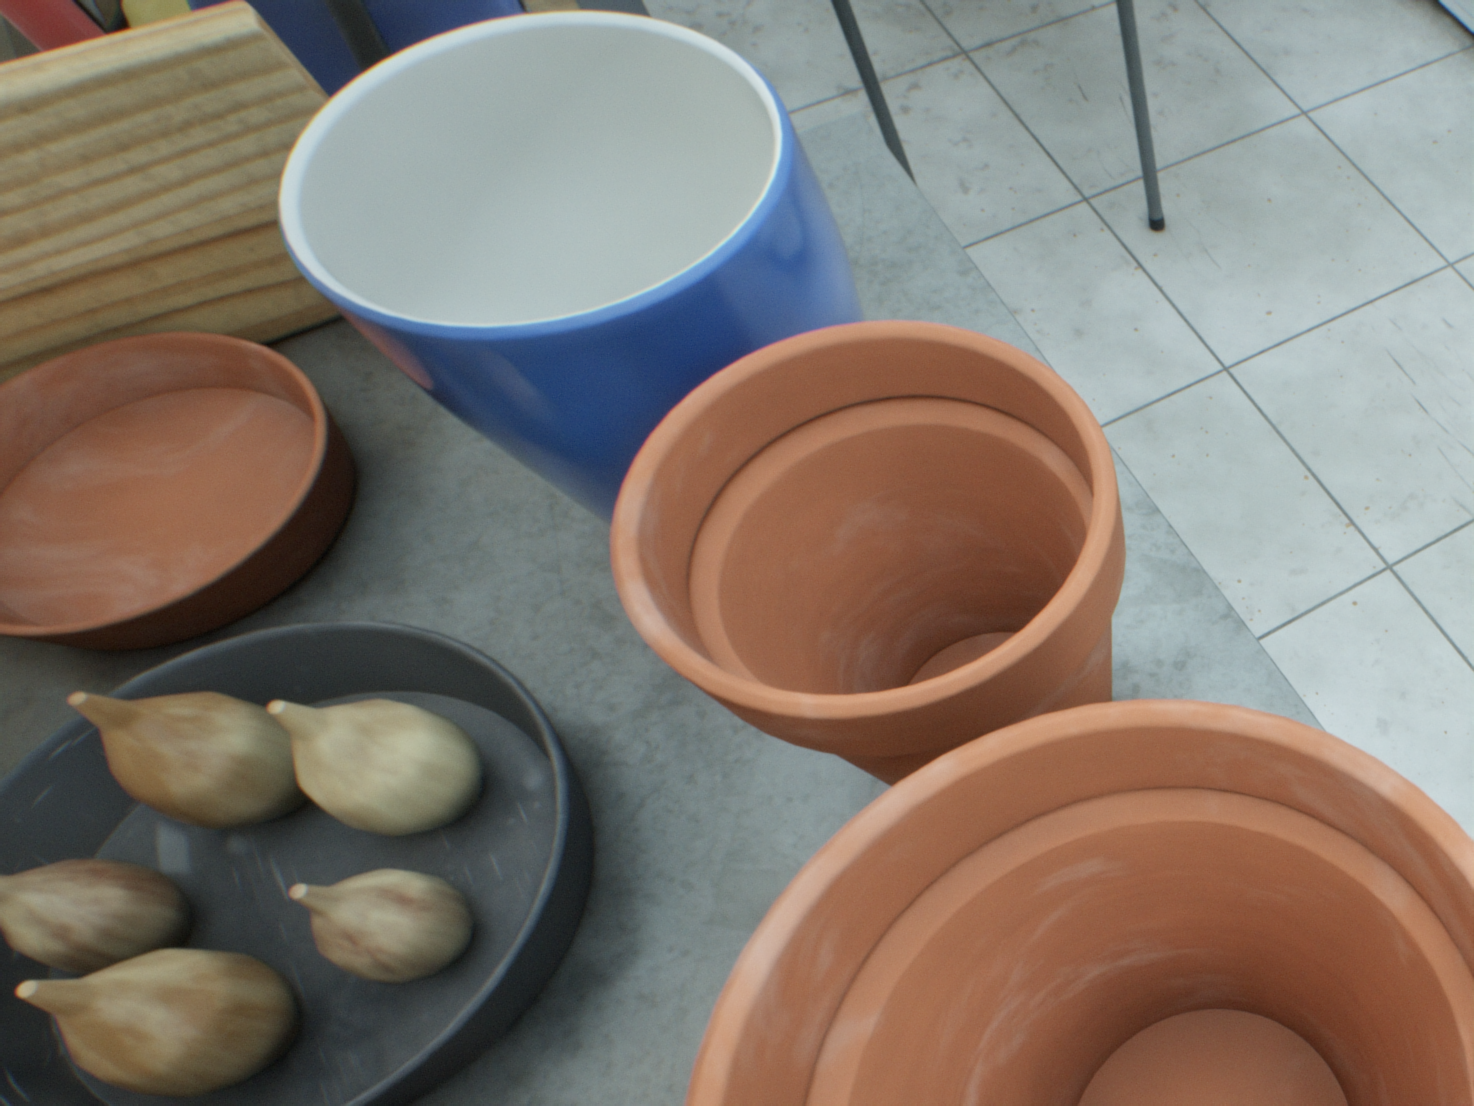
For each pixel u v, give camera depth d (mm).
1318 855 214
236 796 285
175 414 361
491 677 309
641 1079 292
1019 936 226
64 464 350
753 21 1783
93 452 353
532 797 315
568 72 296
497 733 322
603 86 301
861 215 427
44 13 406
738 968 167
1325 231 1668
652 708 336
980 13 1827
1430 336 1593
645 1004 300
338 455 350
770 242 266
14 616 325
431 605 346
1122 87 1773
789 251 273
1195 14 1861
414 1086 272
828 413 272
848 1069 191
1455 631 1389
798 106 1708
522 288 322
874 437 278
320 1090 279
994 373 263
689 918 310
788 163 270
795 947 174
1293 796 206
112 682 328
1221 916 251
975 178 1667
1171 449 1479
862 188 433
